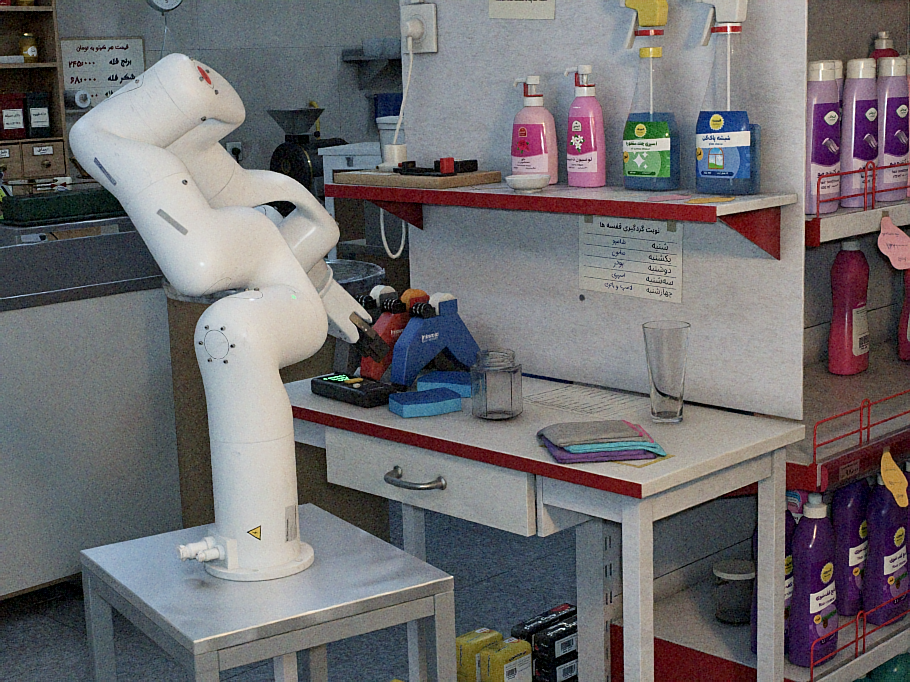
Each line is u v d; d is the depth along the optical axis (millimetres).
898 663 2581
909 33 3055
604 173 2334
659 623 2550
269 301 1645
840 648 2356
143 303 4101
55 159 6014
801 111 2109
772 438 2123
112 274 4016
